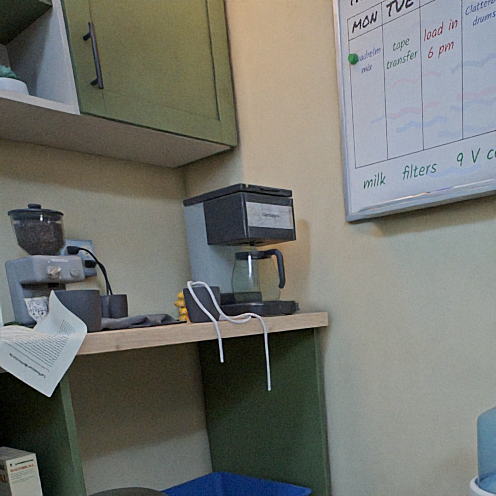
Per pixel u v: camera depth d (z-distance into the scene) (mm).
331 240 1623
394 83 1393
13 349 1002
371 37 1410
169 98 1577
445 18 1286
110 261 1804
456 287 1401
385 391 1602
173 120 1581
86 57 1391
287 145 1660
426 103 1350
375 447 1664
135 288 1876
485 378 1398
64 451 1164
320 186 1611
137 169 1854
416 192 1409
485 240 1331
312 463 1794
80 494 1167
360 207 1450
